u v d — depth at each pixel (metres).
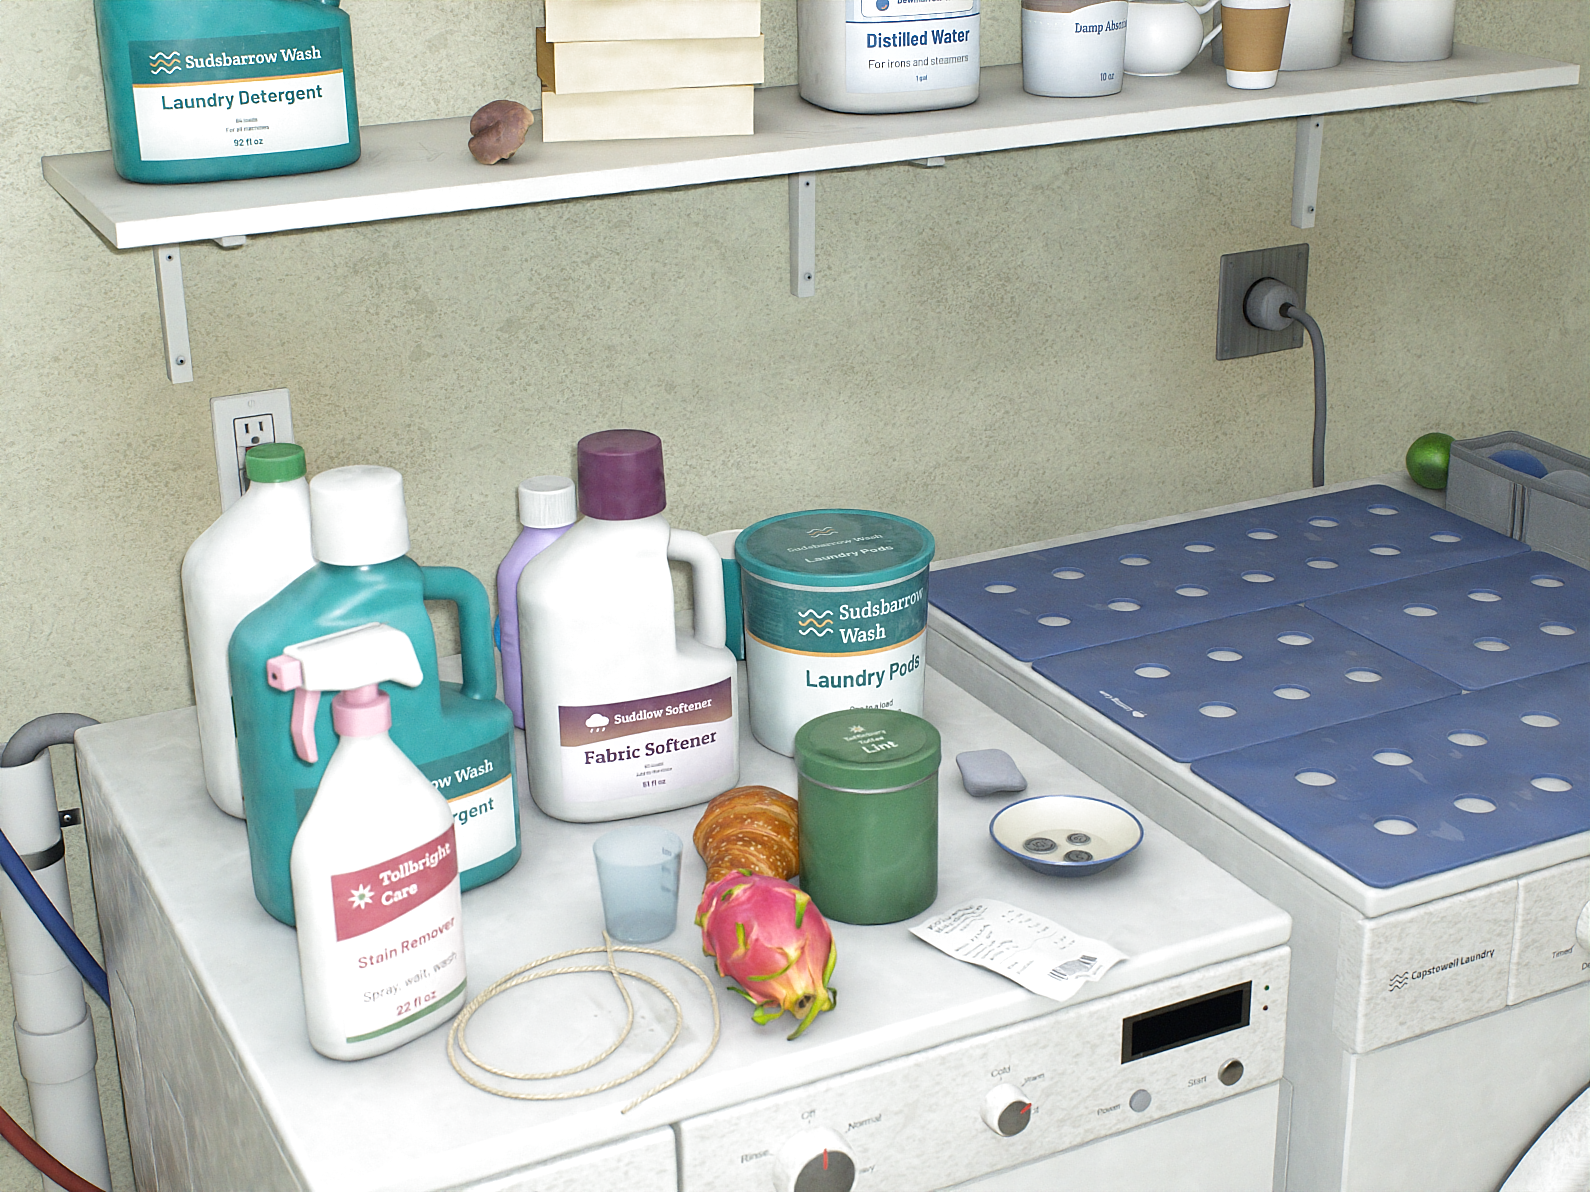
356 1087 1.426
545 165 1.850
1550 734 1.863
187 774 1.844
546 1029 1.484
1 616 2.031
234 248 2.021
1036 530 2.503
